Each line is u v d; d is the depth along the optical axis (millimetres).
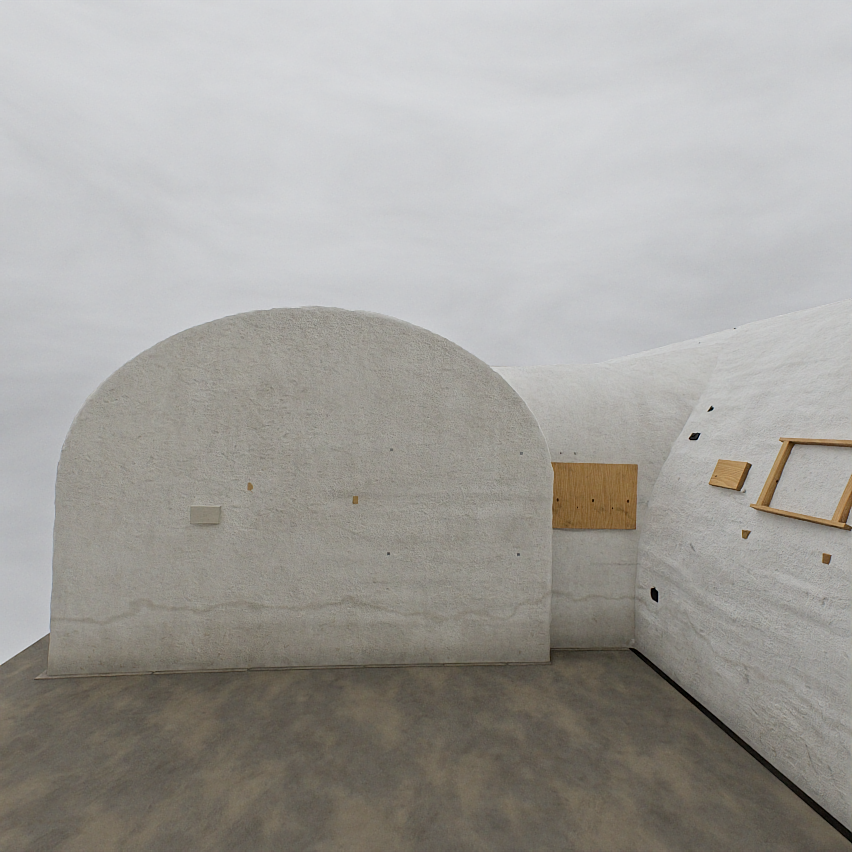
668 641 4057
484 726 3285
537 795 2705
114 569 3838
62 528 3801
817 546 2864
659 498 4391
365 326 4015
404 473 4055
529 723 3336
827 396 3301
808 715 2807
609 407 4603
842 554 2715
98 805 2579
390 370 4040
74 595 3814
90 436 3815
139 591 3860
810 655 2792
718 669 3485
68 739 3081
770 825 2592
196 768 2840
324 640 4007
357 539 4030
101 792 2664
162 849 2328
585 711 3501
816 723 2761
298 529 3982
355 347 4007
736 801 2738
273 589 3960
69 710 3373
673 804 2690
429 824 2490
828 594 2730
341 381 4003
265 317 3938
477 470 4123
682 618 3878
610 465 4478
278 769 2841
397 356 4045
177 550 3887
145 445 3856
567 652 4390
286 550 3971
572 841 2426
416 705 3497
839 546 2744
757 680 3163
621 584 4512
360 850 2335
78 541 3811
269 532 3956
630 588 4521
